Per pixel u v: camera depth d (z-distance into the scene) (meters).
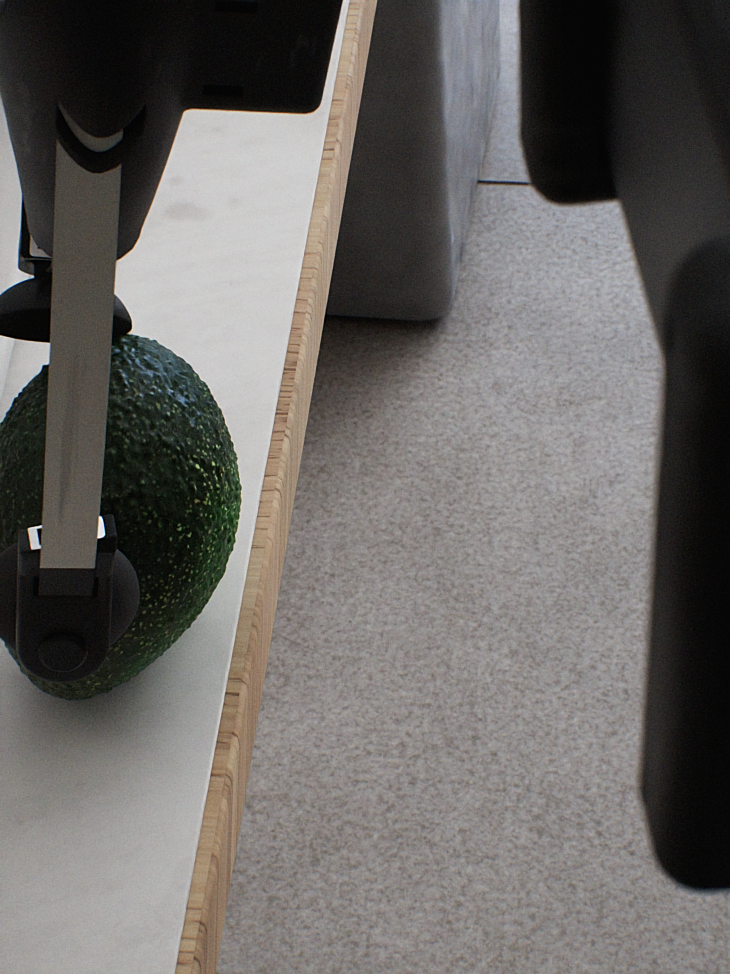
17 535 0.605
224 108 0.469
